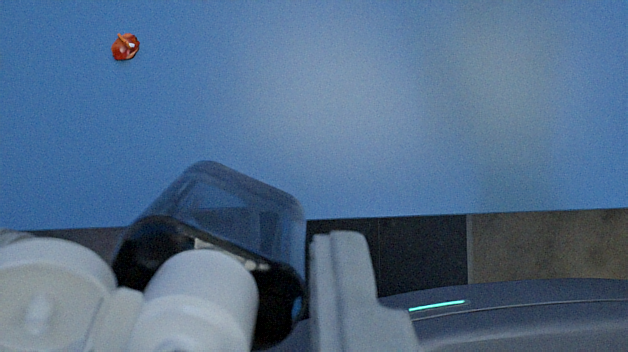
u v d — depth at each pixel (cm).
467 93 41.6
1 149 39.2
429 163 41.9
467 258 102.4
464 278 102.6
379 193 41.8
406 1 40.6
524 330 26.4
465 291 32.3
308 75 40.5
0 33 38.5
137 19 39.2
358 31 40.5
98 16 38.9
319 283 8.0
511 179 42.5
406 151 41.7
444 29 41.0
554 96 42.2
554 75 42.1
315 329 7.4
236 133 40.5
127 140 39.9
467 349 26.2
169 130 40.1
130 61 39.4
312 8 40.1
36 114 39.2
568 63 42.1
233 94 40.2
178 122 40.1
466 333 26.4
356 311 7.2
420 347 26.0
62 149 39.6
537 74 41.9
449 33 41.1
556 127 42.5
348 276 8.2
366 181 41.6
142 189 40.3
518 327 26.5
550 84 42.1
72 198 39.9
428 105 41.5
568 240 130.0
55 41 38.8
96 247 121.1
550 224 129.3
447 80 41.4
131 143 39.9
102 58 39.2
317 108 40.8
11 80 38.8
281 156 40.9
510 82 41.8
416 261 101.5
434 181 42.0
